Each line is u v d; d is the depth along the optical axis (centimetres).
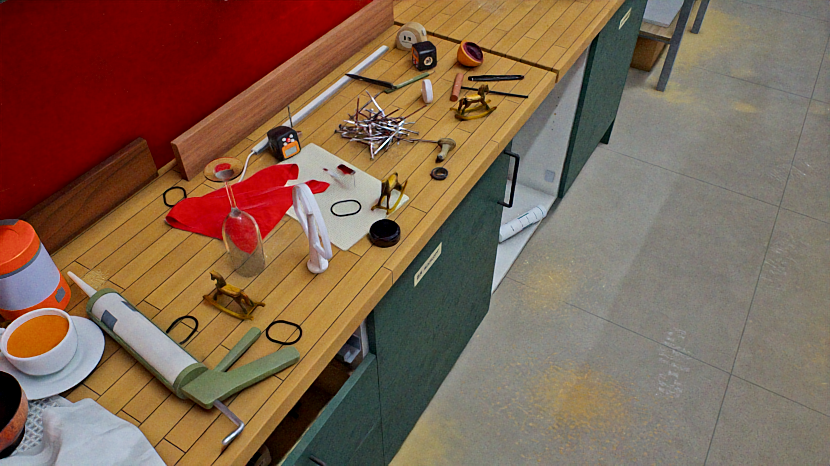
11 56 94.4
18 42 94.6
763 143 283.3
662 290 223.5
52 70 100.8
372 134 134.5
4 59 93.7
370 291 105.9
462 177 126.5
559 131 214.6
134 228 115.7
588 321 213.8
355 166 128.6
